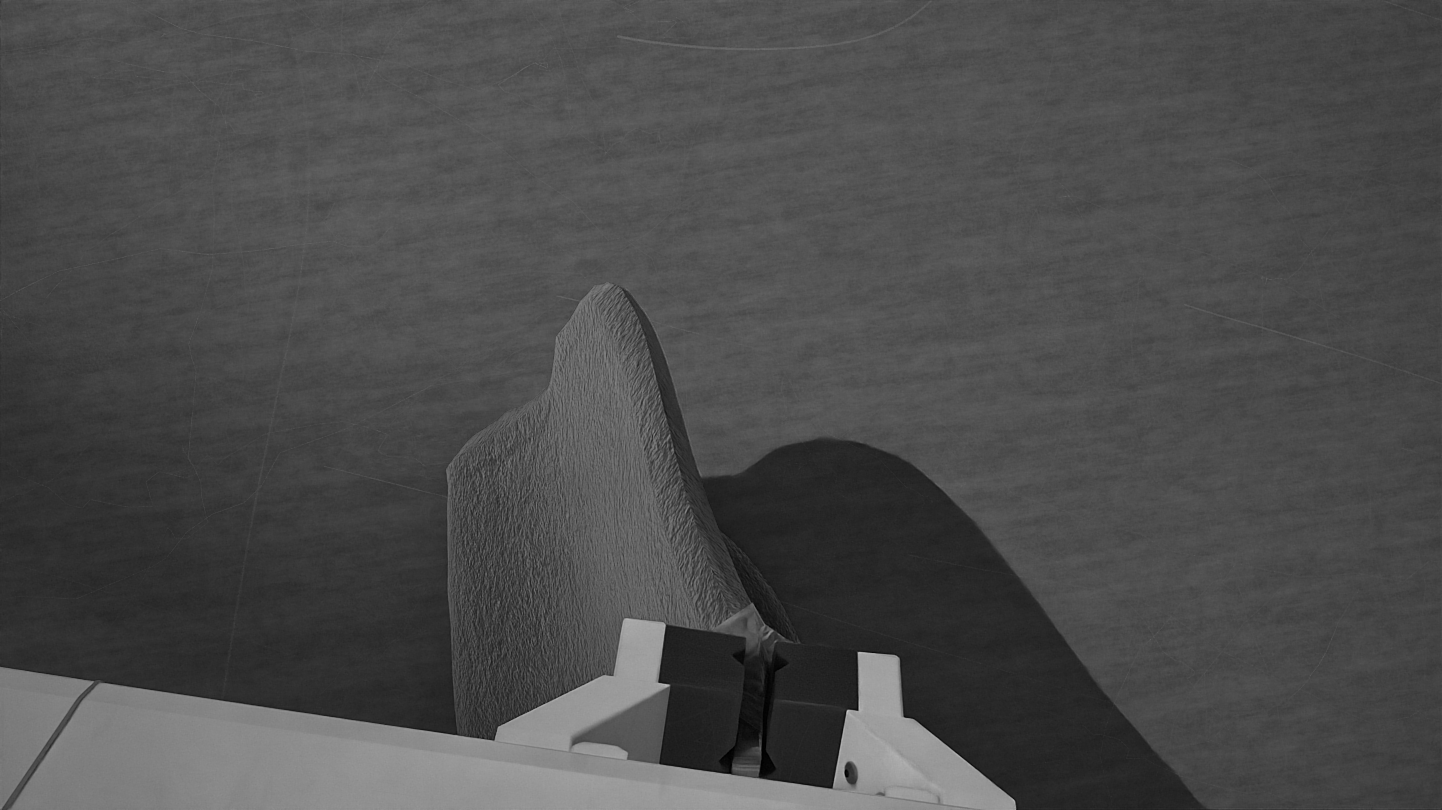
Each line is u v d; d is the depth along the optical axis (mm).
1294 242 500
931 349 499
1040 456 497
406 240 502
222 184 504
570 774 218
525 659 437
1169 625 493
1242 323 499
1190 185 502
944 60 505
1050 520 495
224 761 212
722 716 257
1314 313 499
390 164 504
